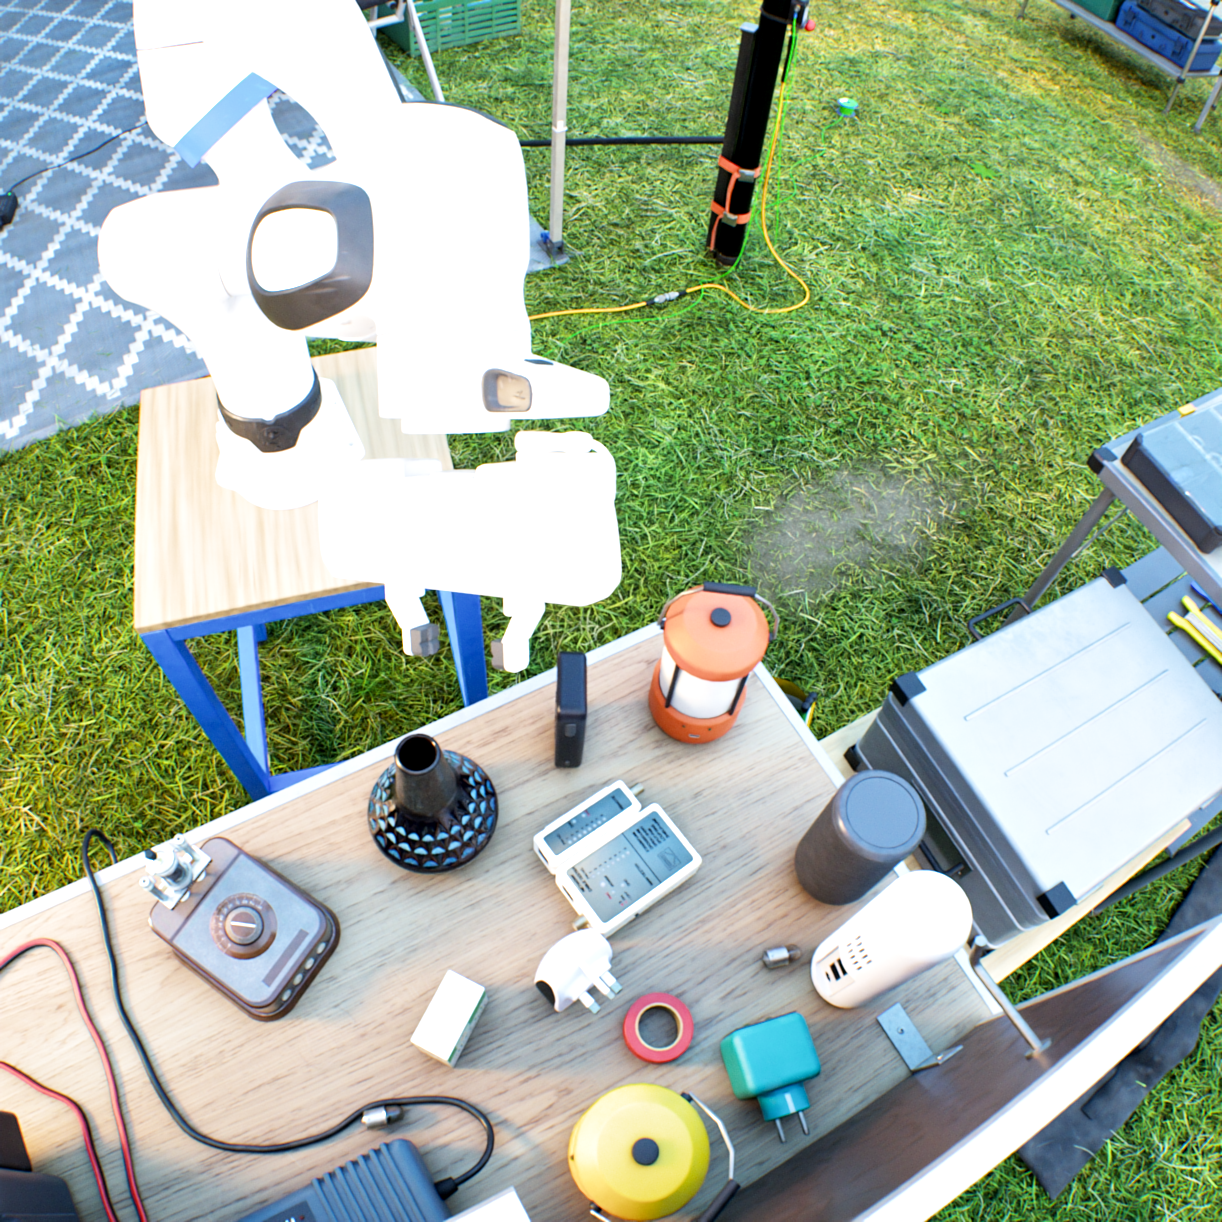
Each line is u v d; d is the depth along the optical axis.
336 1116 0.645
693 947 0.737
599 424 2.070
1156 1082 1.330
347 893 0.742
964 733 0.961
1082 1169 1.271
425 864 0.715
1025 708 0.982
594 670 0.874
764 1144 0.654
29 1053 0.642
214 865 0.685
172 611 0.989
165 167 2.596
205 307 0.840
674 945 0.737
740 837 0.792
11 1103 0.618
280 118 2.773
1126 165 3.034
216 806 1.526
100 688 1.606
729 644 0.719
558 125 2.069
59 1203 0.557
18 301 2.220
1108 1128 1.287
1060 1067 0.387
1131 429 2.211
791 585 1.858
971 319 2.388
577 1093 0.669
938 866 0.991
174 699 1.623
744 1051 0.637
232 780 1.554
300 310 0.500
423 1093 0.661
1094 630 1.047
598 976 0.649
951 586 1.866
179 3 0.506
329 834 0.769
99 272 2.294
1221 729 0.982
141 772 1.547
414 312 0.472
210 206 0.782
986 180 2.844
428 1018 0.642
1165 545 1.070
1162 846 1.110
